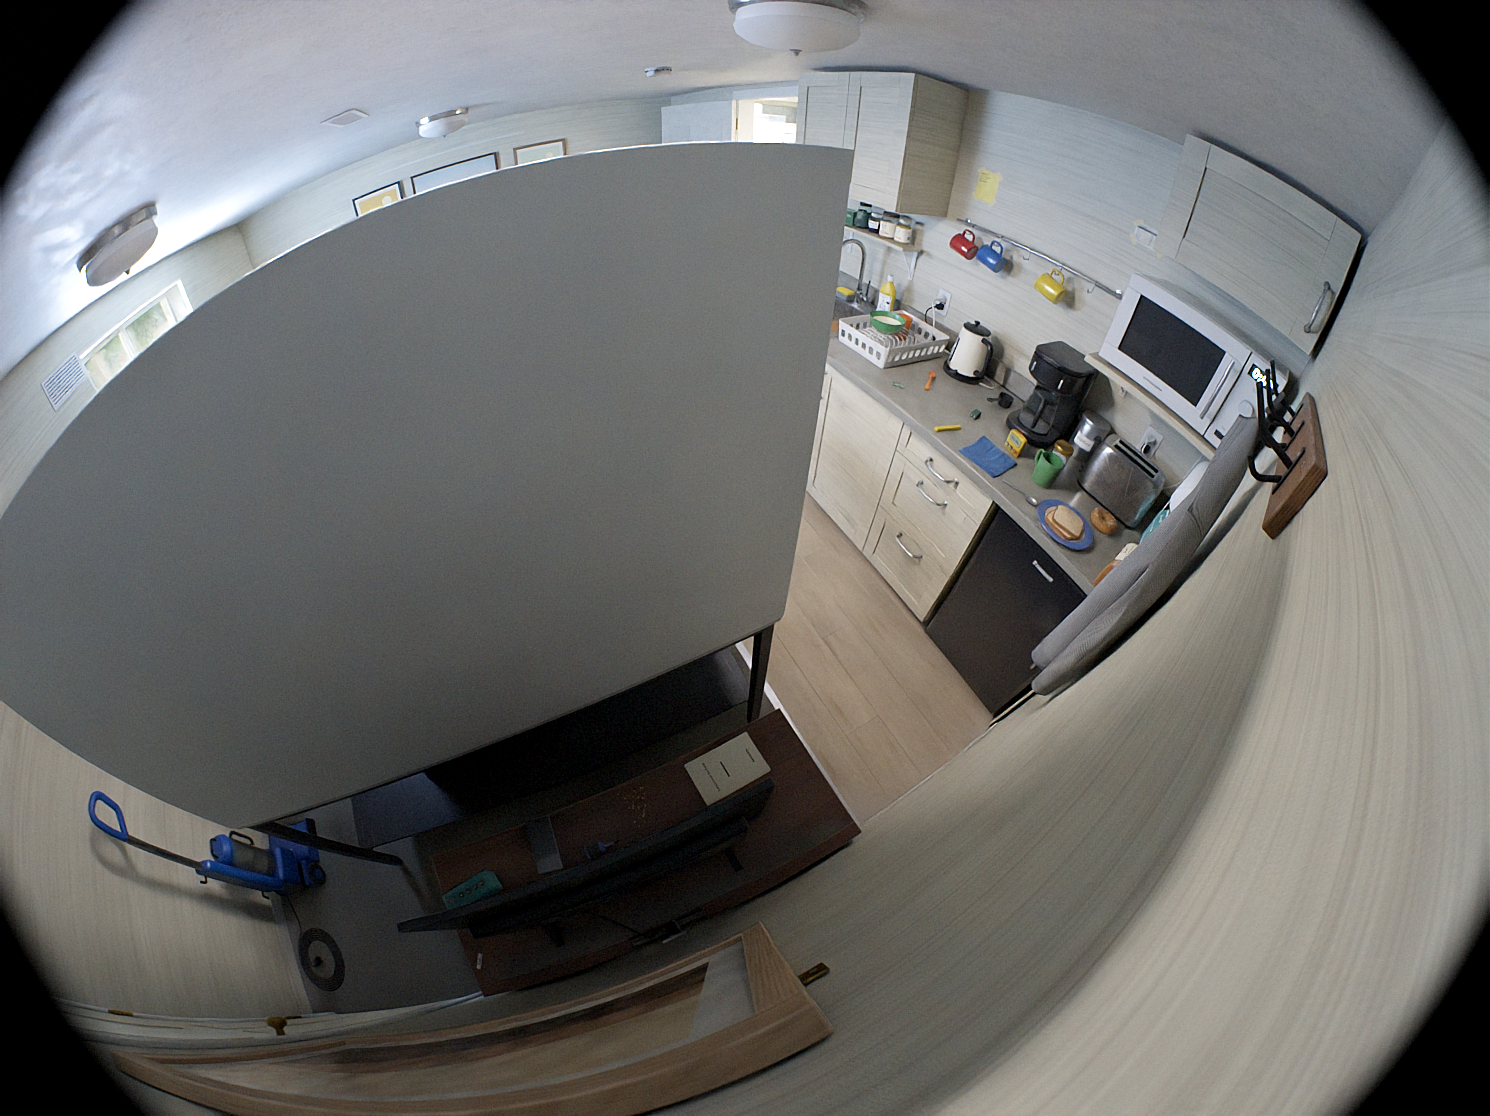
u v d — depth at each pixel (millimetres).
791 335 526
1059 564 1145
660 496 616
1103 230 1019
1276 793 65
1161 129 581
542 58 845
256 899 812
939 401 1572
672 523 666
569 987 610
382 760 702
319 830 1212
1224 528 535
